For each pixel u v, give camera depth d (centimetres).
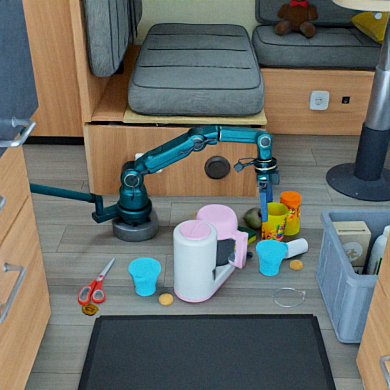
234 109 171.7
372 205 184.2
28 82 97.2
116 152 179.4
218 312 137.0
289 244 156.0
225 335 129.2
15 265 94.6
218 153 179.1
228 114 172.9
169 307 138.4
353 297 120.0
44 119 215.7
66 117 215.1
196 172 183.2
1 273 92.8
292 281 148.1
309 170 206.5
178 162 181.2
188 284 135.9
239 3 247.4
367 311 122.3
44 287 119.4
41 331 117.6
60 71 204.8
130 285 145.8
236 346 126.2
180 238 130.5
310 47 217.7
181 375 118.5
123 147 178.4
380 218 140.8
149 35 228.8
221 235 140.3
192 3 247.7
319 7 238.7
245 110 172.1
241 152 178.8
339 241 127.8
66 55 201.5
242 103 170.7
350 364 122.5
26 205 105.8
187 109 172.0
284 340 128.0
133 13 213.2
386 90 175.5
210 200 185.9
